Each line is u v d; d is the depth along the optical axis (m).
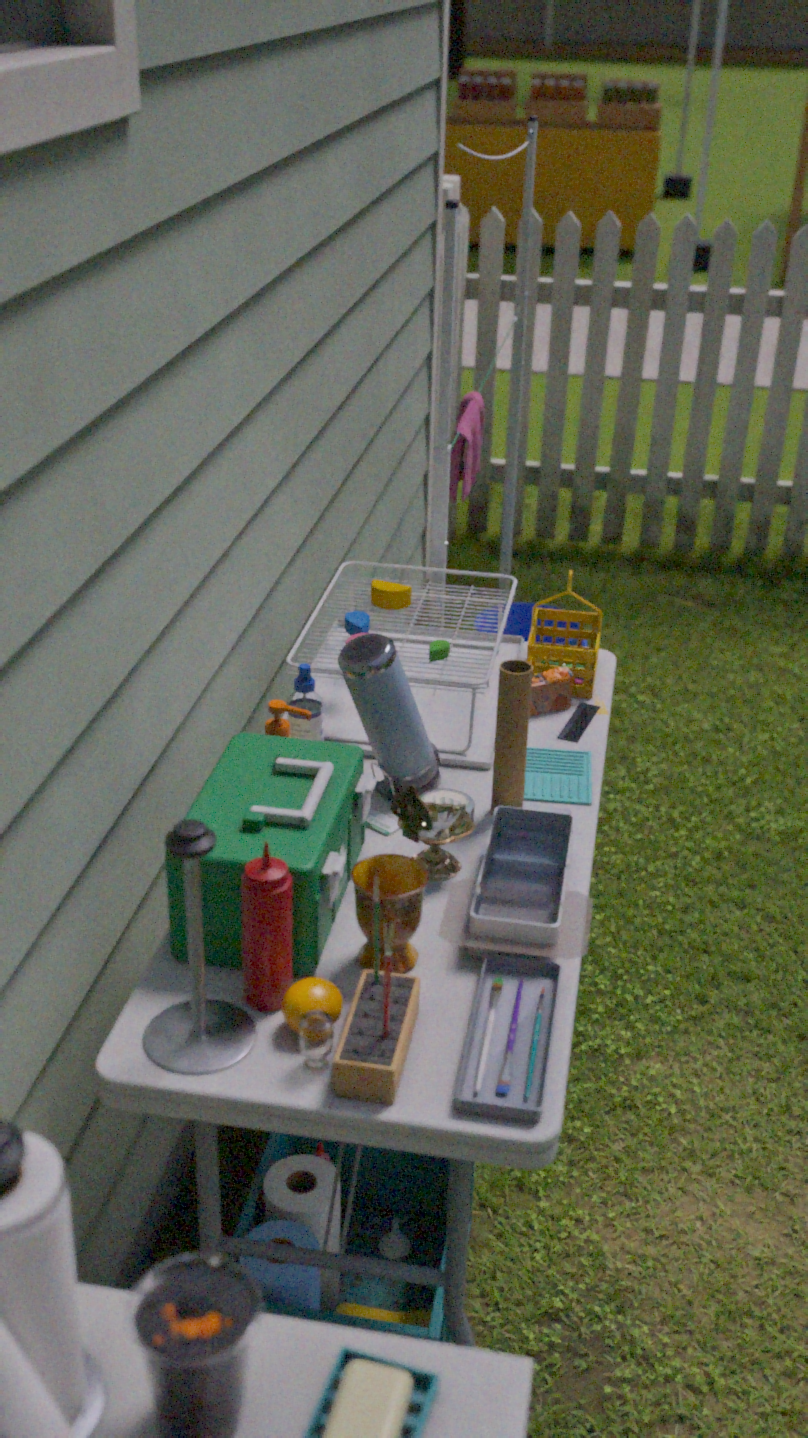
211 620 2.162
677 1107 2.577
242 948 1.706
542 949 1.712
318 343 2.680
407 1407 1.130
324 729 2.248
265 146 2.177
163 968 1.724
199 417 1.999
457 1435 1.110
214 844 1.495
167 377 1.870
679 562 4.795
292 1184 2.103
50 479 1.535
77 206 1.520
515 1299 2.202
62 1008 1.711
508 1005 1.676
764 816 3.444
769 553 4.724
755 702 3.944
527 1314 2.175
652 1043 2.705
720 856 3.288
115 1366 1.156
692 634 4.289
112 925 1.854
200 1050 1.592
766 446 4.607
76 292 1.555
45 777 1.609
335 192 2.663
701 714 3.834
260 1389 1.141
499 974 1.726
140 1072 1.567
